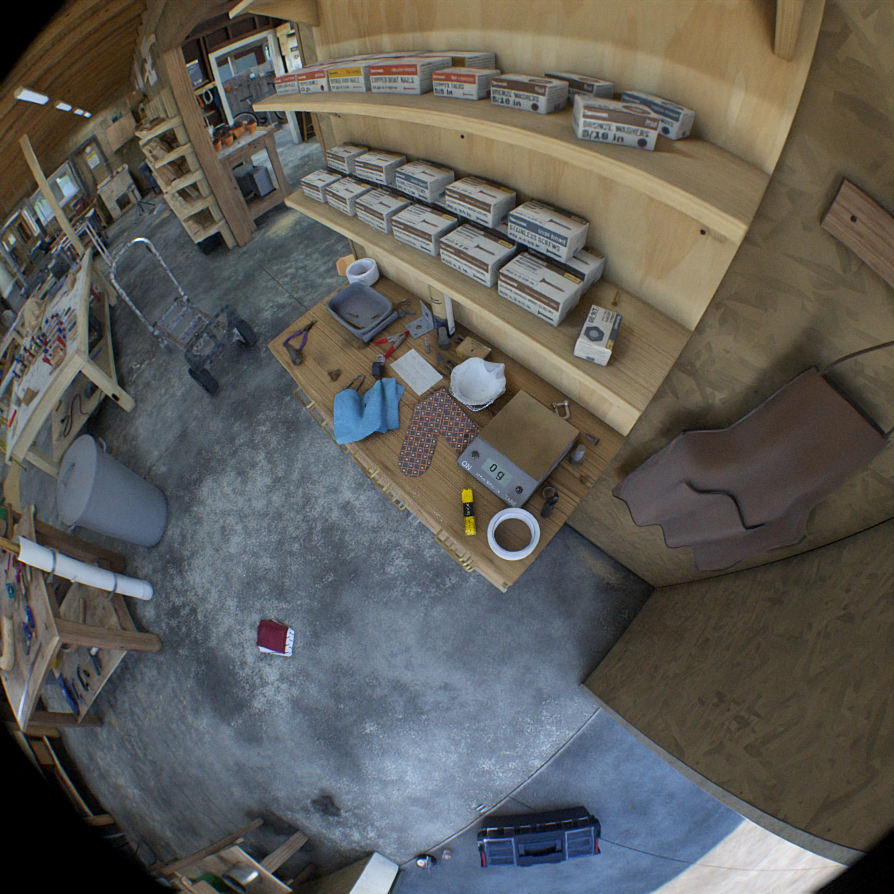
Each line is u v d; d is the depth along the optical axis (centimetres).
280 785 90.0
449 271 57.8
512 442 79.7
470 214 57.0
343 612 145.2
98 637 75.8
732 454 53.1
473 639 141.4
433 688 129.1
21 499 141.3
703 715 51.4
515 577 69.7
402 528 166.8
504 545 73.1
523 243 54.2
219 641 129.3
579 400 88.1
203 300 252.5
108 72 123.0
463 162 58.1
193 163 200.6
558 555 160.5
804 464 42.3
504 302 54.2
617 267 54.2
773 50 16.5
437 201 61.4
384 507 171.7
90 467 103.1
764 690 41.8
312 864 58.0
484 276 54.4
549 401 89.7
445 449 83.7
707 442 58.8
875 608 29.8
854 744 14.2
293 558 156.7
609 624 143.2
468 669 134.2
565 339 50.7
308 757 103.3
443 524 75.2
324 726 114.3
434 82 33.6
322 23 44.2
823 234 28.1
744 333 46.4
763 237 34.9
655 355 49.5
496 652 138.3
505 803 96.8
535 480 75.6
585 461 82.1
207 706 107.3
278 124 527.6
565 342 50.5
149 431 189.2
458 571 157.1
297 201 74.0
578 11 25.8
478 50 37.7
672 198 23.7
